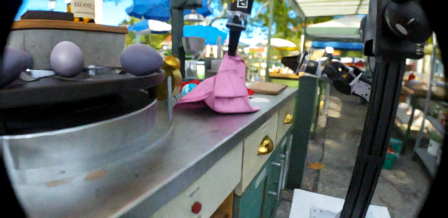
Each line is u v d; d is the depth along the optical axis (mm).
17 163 191
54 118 257
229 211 491
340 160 2063
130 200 179
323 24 6197
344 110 4231
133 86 264
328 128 3070
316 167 1923
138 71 337
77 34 546
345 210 584
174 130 361
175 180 224
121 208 168
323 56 765
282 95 740
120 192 189
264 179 657
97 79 307
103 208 165
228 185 393
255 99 651
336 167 1924
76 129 224
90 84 213
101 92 225
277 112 676
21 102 170
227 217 486
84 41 568
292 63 800
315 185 1641
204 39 888
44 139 203
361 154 526
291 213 733
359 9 3938
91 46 590
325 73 737
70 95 199
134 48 327
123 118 276
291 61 763
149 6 4477
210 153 286
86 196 178
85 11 610
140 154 269
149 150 282
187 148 292
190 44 863
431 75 1748
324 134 2813
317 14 4855
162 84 566
